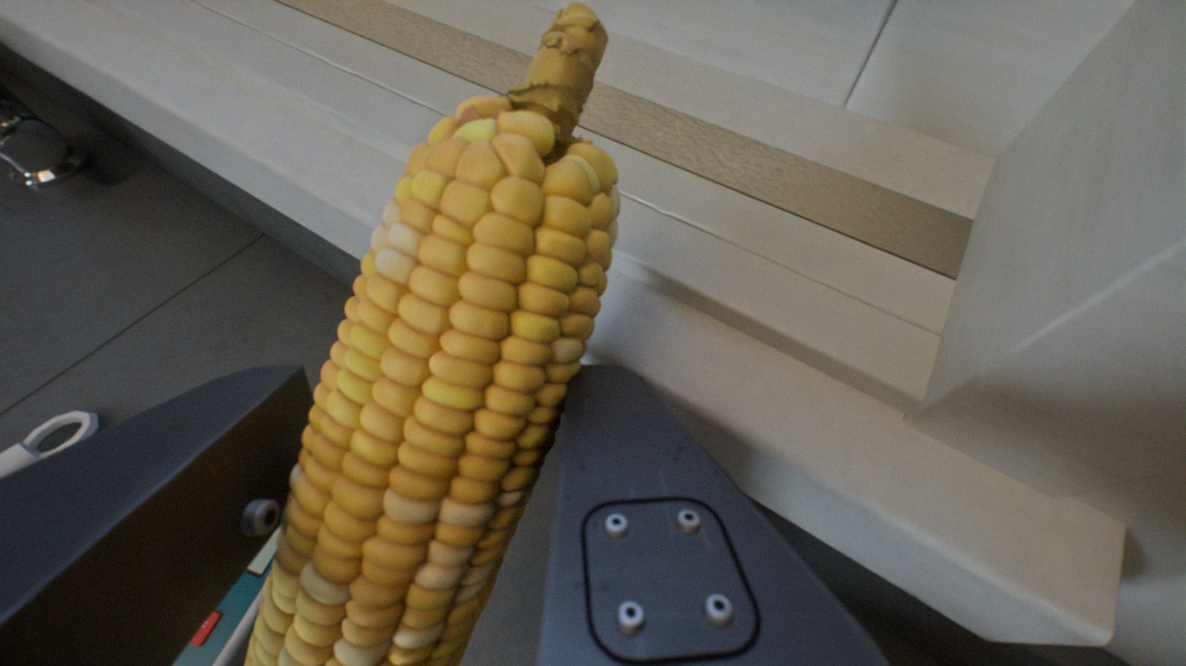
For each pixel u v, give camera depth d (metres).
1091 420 0.097
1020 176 0.142
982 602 0.122
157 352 0.297
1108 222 0.088
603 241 0.083
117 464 0.070
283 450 0.091
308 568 0.080
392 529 0.076
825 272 0.147
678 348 0.143
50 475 0.068
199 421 0.079
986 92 0.162
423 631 0.084
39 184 0.374
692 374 0.139
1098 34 0.139
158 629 0.065
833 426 0.130
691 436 0.076
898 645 0.219
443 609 0.085
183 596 0.069
